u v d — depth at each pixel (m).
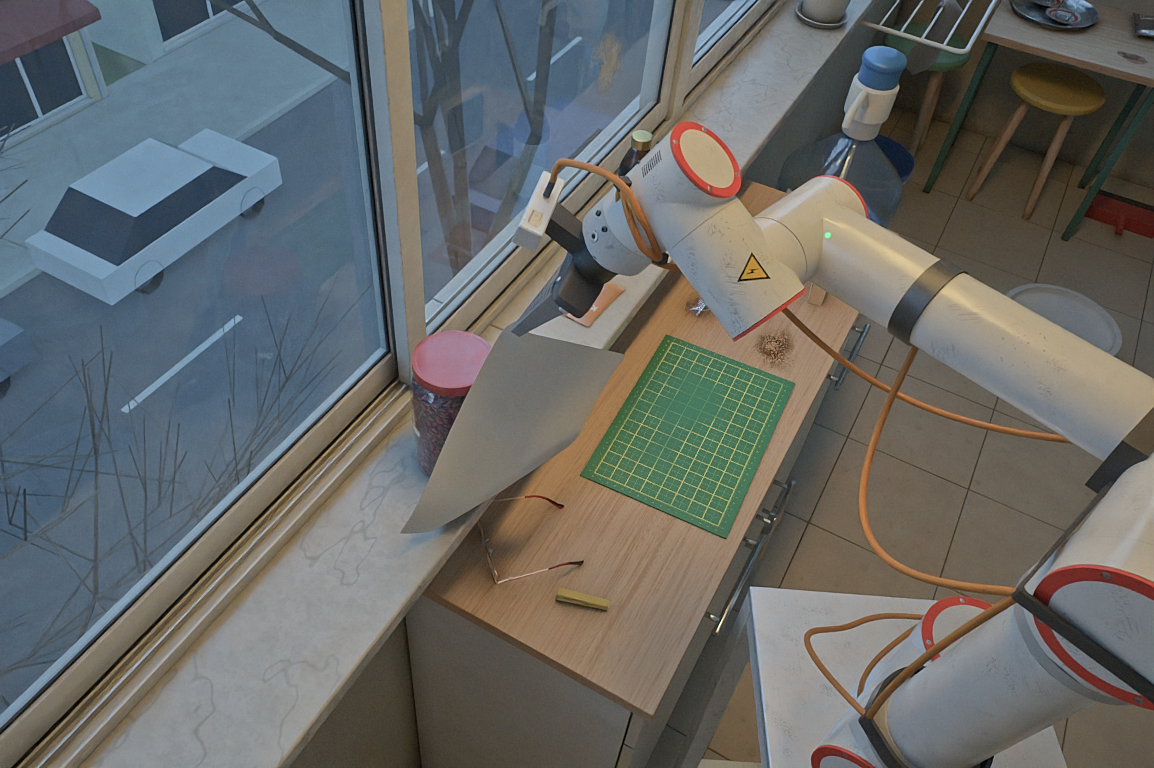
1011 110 3.600
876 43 3.398
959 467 2.548
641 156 1.757
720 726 2.009
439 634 1.395
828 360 1.651
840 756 0.952
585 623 1.271
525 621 1.266
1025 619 0.703
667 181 0.806
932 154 3.592
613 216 0.858
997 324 0.781
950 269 0.814
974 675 0.781
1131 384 0.738
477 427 1.108
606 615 1.281
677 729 1.998
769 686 1.193
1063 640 0.663
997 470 2.550
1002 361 0.777
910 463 2.544
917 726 0.865
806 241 0.841
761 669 1.208
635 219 0.842
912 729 0.873
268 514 1.152
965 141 3.673
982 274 3.119
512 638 1.253
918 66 2.578
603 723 1.307
